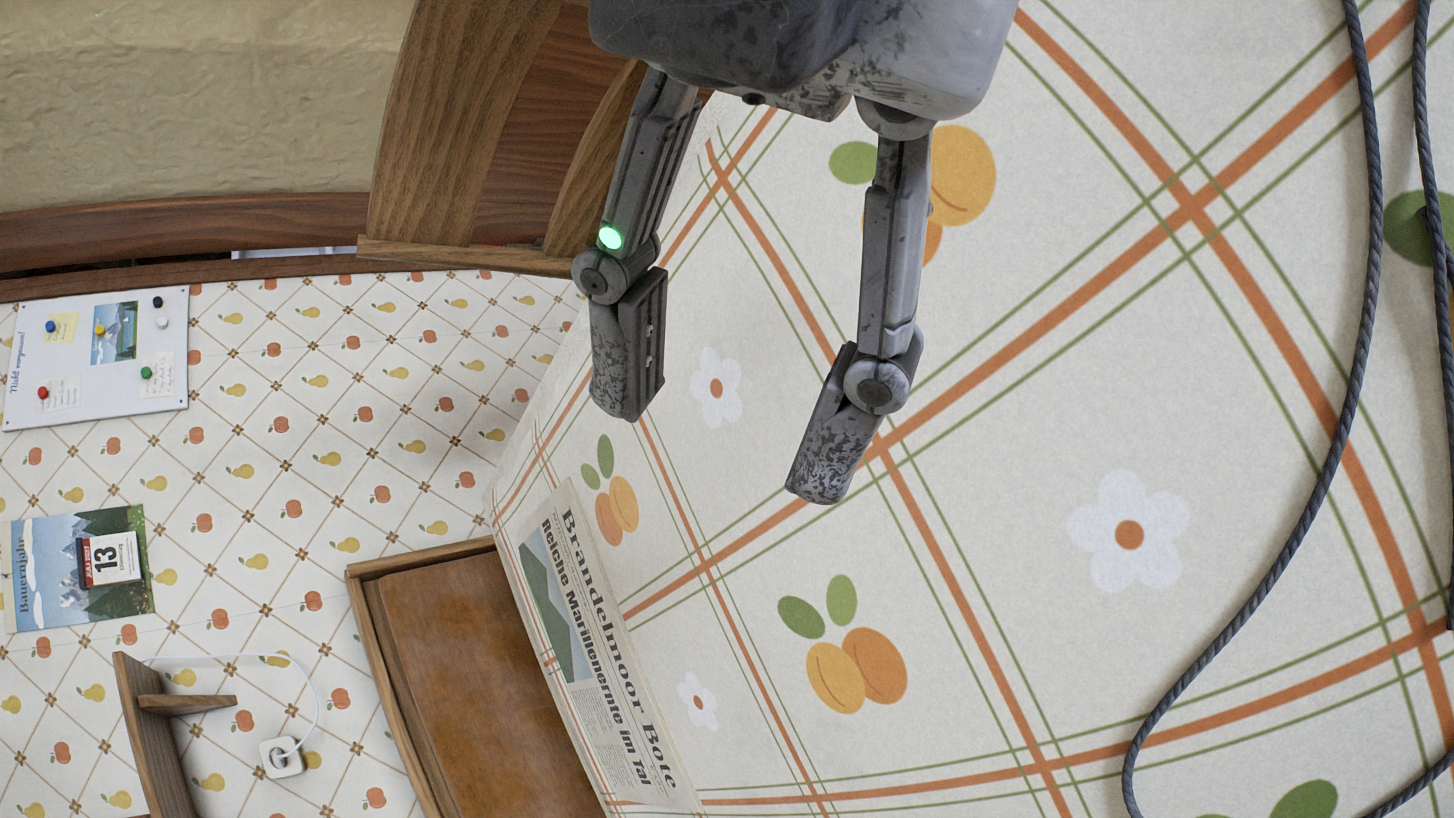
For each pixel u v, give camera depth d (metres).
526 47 0.517
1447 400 0.111
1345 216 0.133
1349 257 0.133
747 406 0.339
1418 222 0.115
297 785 0.720
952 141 0.233
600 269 0.118
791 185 0.296
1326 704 0.139
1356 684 0.132
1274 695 0.154
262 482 0.948
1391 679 0.122
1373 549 0.131
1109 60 0.181
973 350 0.238
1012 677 0.234
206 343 0.993
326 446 1.058
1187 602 0.180
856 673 0.298
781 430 0.321
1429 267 0.114
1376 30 0.111
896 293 0.098
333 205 1.156
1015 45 0.206
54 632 0.575
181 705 0.608
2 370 0.669
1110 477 0.201
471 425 1.266
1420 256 0.116
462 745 0.869
